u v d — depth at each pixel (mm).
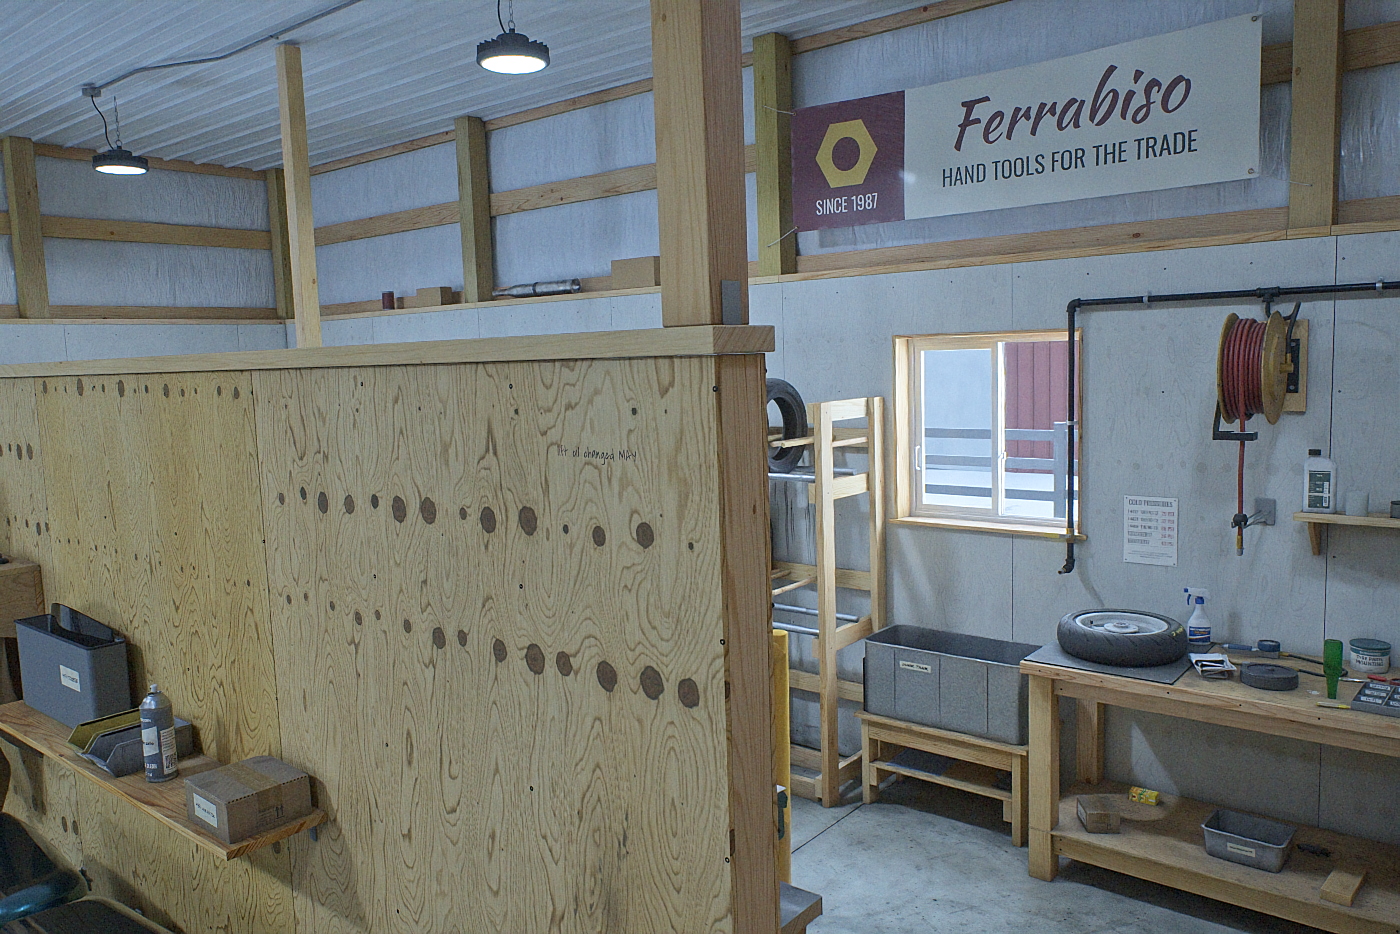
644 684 1503
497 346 1613
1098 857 3941
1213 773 4213
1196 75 3979
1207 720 3639
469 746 1788
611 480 1502
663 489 1440
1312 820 4001
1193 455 4136
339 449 1950
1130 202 4355
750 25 5070
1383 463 3733
